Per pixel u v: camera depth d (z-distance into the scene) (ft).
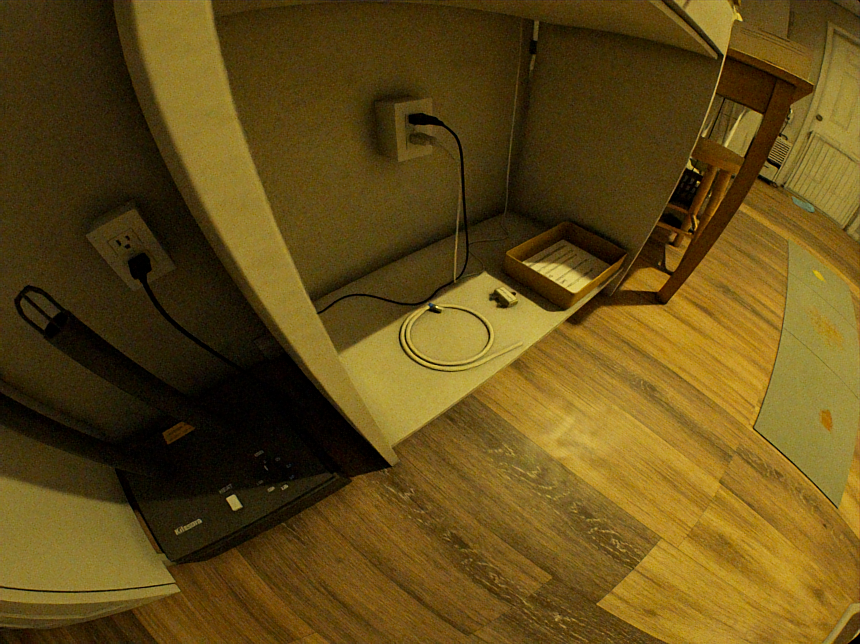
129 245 1.002
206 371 1.927
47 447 0.918
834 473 1.192
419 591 1.236
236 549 1.340
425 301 2.074
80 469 1.060
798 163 4.732
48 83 0.382
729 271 2.898
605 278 2.158
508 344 1.859
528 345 1.852
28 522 0.464
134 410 1.659
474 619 1.098
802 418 1.641
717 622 0.711
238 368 1.417
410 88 1.410
